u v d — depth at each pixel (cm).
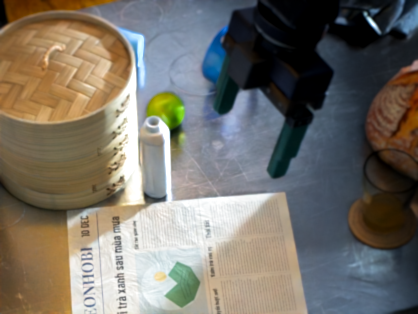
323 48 175.7
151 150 153.1
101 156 154.6
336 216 158.0
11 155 155.1
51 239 158.5
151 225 158.2
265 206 158.9
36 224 160.1
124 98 150.4
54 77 150.5
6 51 154.8
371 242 154.9
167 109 163.6
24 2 220.1
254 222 157.5
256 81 112.1
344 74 172.5
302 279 152.7
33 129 148.1
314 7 105.4
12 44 155.5
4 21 289.8
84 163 154.1
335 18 108.3
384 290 151.0
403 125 156.2
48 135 148.7
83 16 158.0
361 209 158.0
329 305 150.3
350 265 153.5
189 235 156.9
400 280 151.8
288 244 155.2
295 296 150.7
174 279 153.2
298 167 163.1
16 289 154.4
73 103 148.9
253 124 167.9
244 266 153.7
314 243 155.8
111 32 156.8
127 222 158.7
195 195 161.3
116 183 161.0
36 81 150.5
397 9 175.6
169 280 153.1
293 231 157.0
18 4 219.9
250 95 171.1
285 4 106.8
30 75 151.1
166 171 157.4
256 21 109.3
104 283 153.4
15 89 150.5
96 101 149.3
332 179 161.6
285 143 114.5
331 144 165.1
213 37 178.1
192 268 154.0
